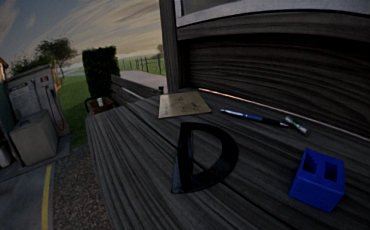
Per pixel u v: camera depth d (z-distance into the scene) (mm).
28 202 827
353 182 104
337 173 97
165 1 427
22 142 1204
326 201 89
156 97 447
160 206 129
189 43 473
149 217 117
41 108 1667
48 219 748
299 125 216
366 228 52
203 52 439
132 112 368
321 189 92
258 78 327
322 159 118
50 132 1636
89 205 967
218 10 302
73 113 3004
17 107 1407
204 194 139
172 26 443
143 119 314
